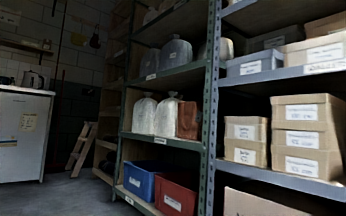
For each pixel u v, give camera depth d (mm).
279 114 713
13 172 1783
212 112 905
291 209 652
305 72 633
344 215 621
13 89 1810
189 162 1625
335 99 659
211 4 997
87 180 2106
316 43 634
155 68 1510
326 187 558
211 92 939
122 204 1546
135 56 1806
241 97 1328
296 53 679
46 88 2435
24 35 2329
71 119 2606
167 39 1731
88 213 1358
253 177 723
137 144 1779
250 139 780
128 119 1734
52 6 2525
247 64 820
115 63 2352
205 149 910
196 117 1067
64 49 2590
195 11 1286
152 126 1481
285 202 701
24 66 2307
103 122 2274
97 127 2239
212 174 862
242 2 856
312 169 617
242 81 808
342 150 684
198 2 1192
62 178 2118
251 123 782
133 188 1450
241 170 763
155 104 1530
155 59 1523
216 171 1409
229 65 888
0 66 2173
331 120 632
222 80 887
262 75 745
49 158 2433
